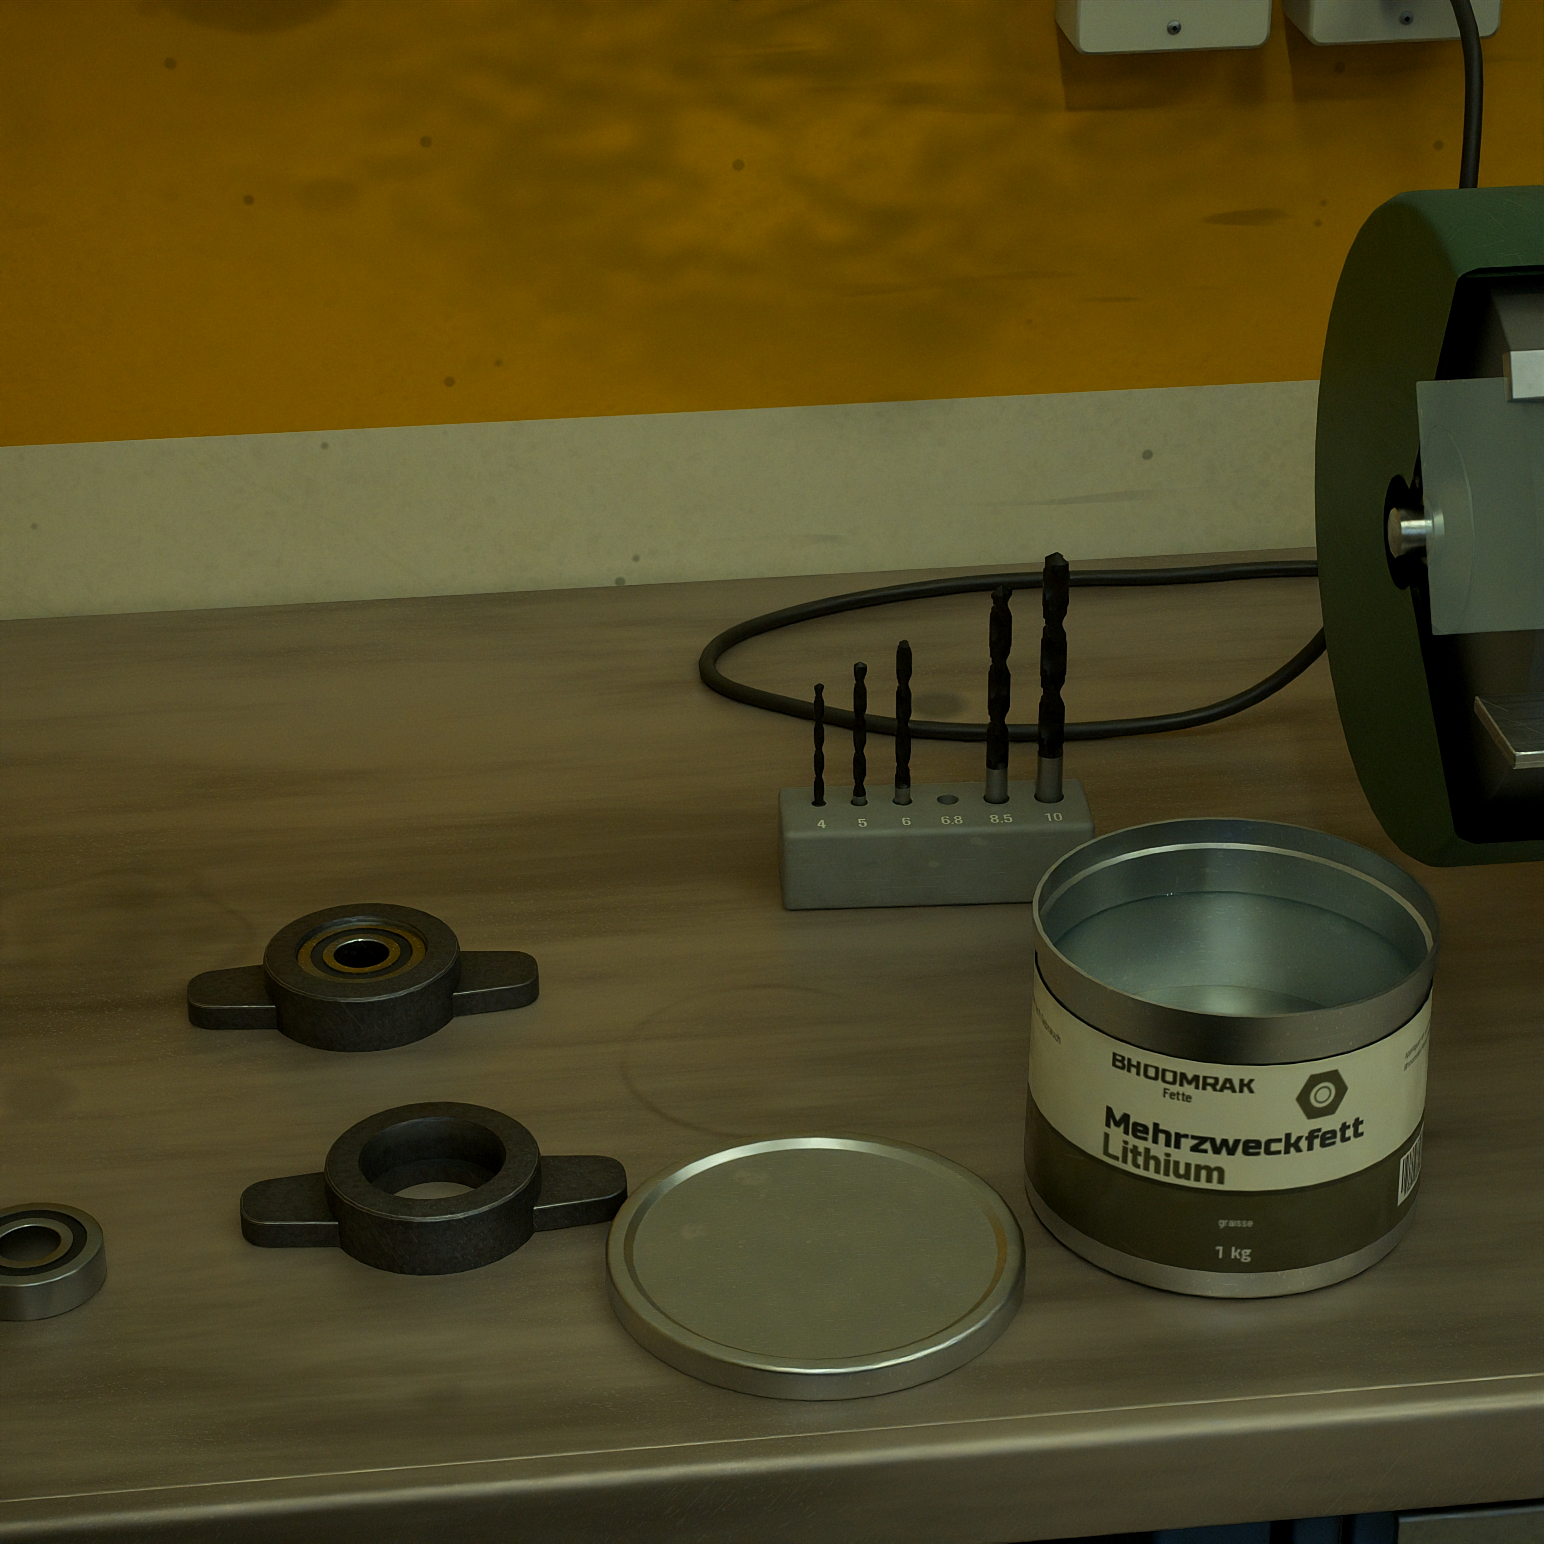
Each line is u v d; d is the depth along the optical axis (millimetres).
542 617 1609
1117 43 1513
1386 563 1271
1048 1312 1142
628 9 1526
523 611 1615
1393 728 1275
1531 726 1145
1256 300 1622
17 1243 1165
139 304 1558
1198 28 1514
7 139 1518
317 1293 1154
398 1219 1153
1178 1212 1135
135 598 1620
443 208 1555
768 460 1628
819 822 1363
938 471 1641
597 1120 1243
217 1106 1252
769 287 1590
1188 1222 1135
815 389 1615
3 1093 1260
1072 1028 1136
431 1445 1084
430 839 1425
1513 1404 1103
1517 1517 1142
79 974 1333
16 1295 1136
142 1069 1274
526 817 1441
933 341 1612
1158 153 1585
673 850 1415
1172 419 1644
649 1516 1079
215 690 1545
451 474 1612
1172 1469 1096
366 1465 1076
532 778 1471
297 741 1501
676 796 1456
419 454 1606
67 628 1601
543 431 1608
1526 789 1214
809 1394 1101
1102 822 1434
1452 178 1607
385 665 1566
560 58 1532
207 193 1540
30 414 1575
